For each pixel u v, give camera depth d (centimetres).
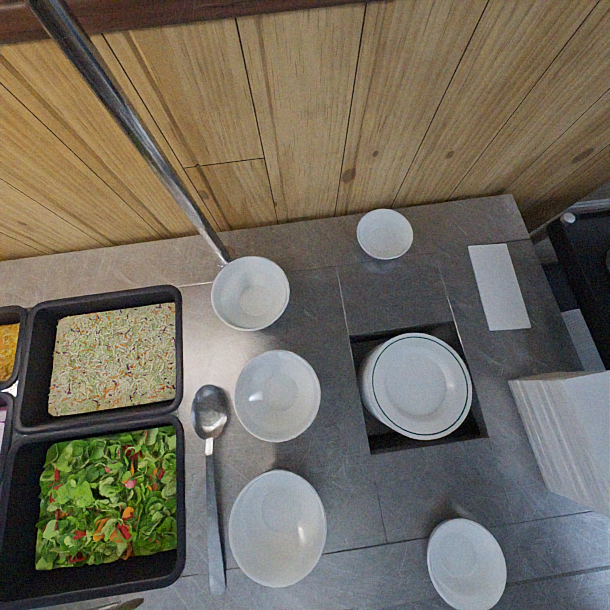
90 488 50.4
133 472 51.6
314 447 48.9
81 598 43.2
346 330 54.6
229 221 61.9
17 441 49.6
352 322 55.0
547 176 62.4
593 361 85.2
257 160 46.3
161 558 48.4
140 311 60.5
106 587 43.6
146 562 48.0
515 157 54.7
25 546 48.5
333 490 47.0
